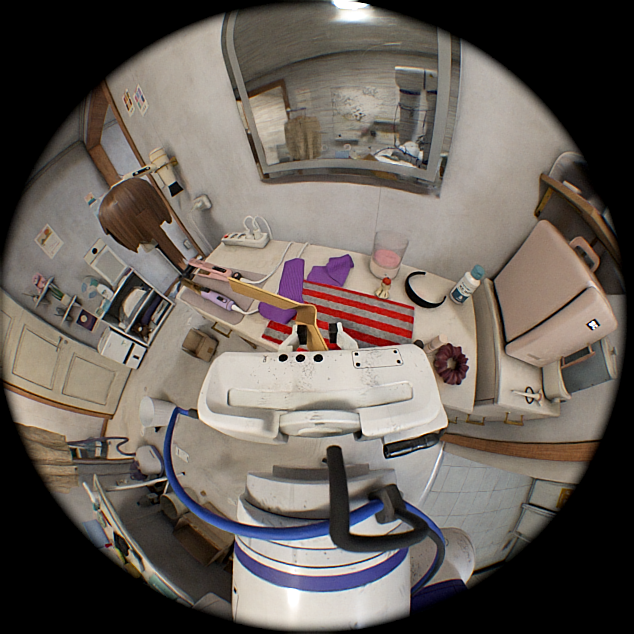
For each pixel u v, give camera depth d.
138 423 0.909
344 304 0.417
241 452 0.818
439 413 0.090
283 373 0.122
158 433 0.873
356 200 0.403
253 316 0.444
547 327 0.103
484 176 0.160
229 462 0.778
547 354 0.119
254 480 0.052
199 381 1.111
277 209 0.538
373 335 0.365
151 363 1.256
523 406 0.144
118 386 1.050
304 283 0.472
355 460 0.733
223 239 0.642
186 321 1.458
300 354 0.135
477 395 0.259
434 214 0.322
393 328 0.365
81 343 0.626
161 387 1.107
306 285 0.467
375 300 0.410
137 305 1.174
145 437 0.838
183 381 1.122
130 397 1.062
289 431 0.101
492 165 0.126
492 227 0.238
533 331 0.138
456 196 0.246
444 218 0.314
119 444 0.512
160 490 0.565
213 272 0.503
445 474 0.536
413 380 0.105
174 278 1.799
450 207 0.279
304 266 0.515
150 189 0.267
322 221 0.520
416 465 0.632
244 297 0.482
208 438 0.871
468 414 0.354
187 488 0.624
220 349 1.236
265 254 0.581
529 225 0.149
